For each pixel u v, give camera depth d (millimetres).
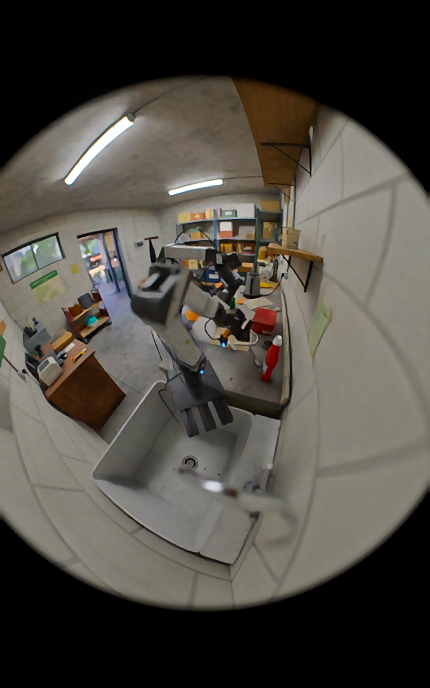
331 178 157
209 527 235
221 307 465
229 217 2738
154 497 431
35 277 1360
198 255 563
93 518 144
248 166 1130
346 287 214
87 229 1939
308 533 66
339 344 231
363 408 118
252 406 576
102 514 183
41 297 1585
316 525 68
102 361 1990
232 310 1069
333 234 245
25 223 747
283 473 265
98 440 938
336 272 257
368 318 144
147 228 3424
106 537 105
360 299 166
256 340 779
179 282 250
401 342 73
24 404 340
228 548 153
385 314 103
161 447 670
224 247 3434
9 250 719
